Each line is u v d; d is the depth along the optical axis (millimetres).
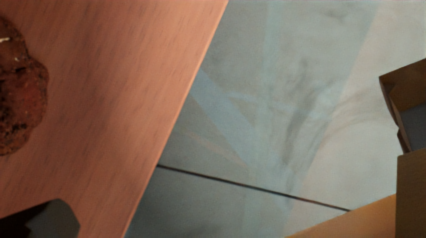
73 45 425
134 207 463
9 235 82
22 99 401
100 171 448
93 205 450
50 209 87
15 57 398
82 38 426
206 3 459
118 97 443
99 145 444
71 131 434
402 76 89
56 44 420
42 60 418
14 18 407
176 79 459
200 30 460
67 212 91
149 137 458
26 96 403
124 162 454
